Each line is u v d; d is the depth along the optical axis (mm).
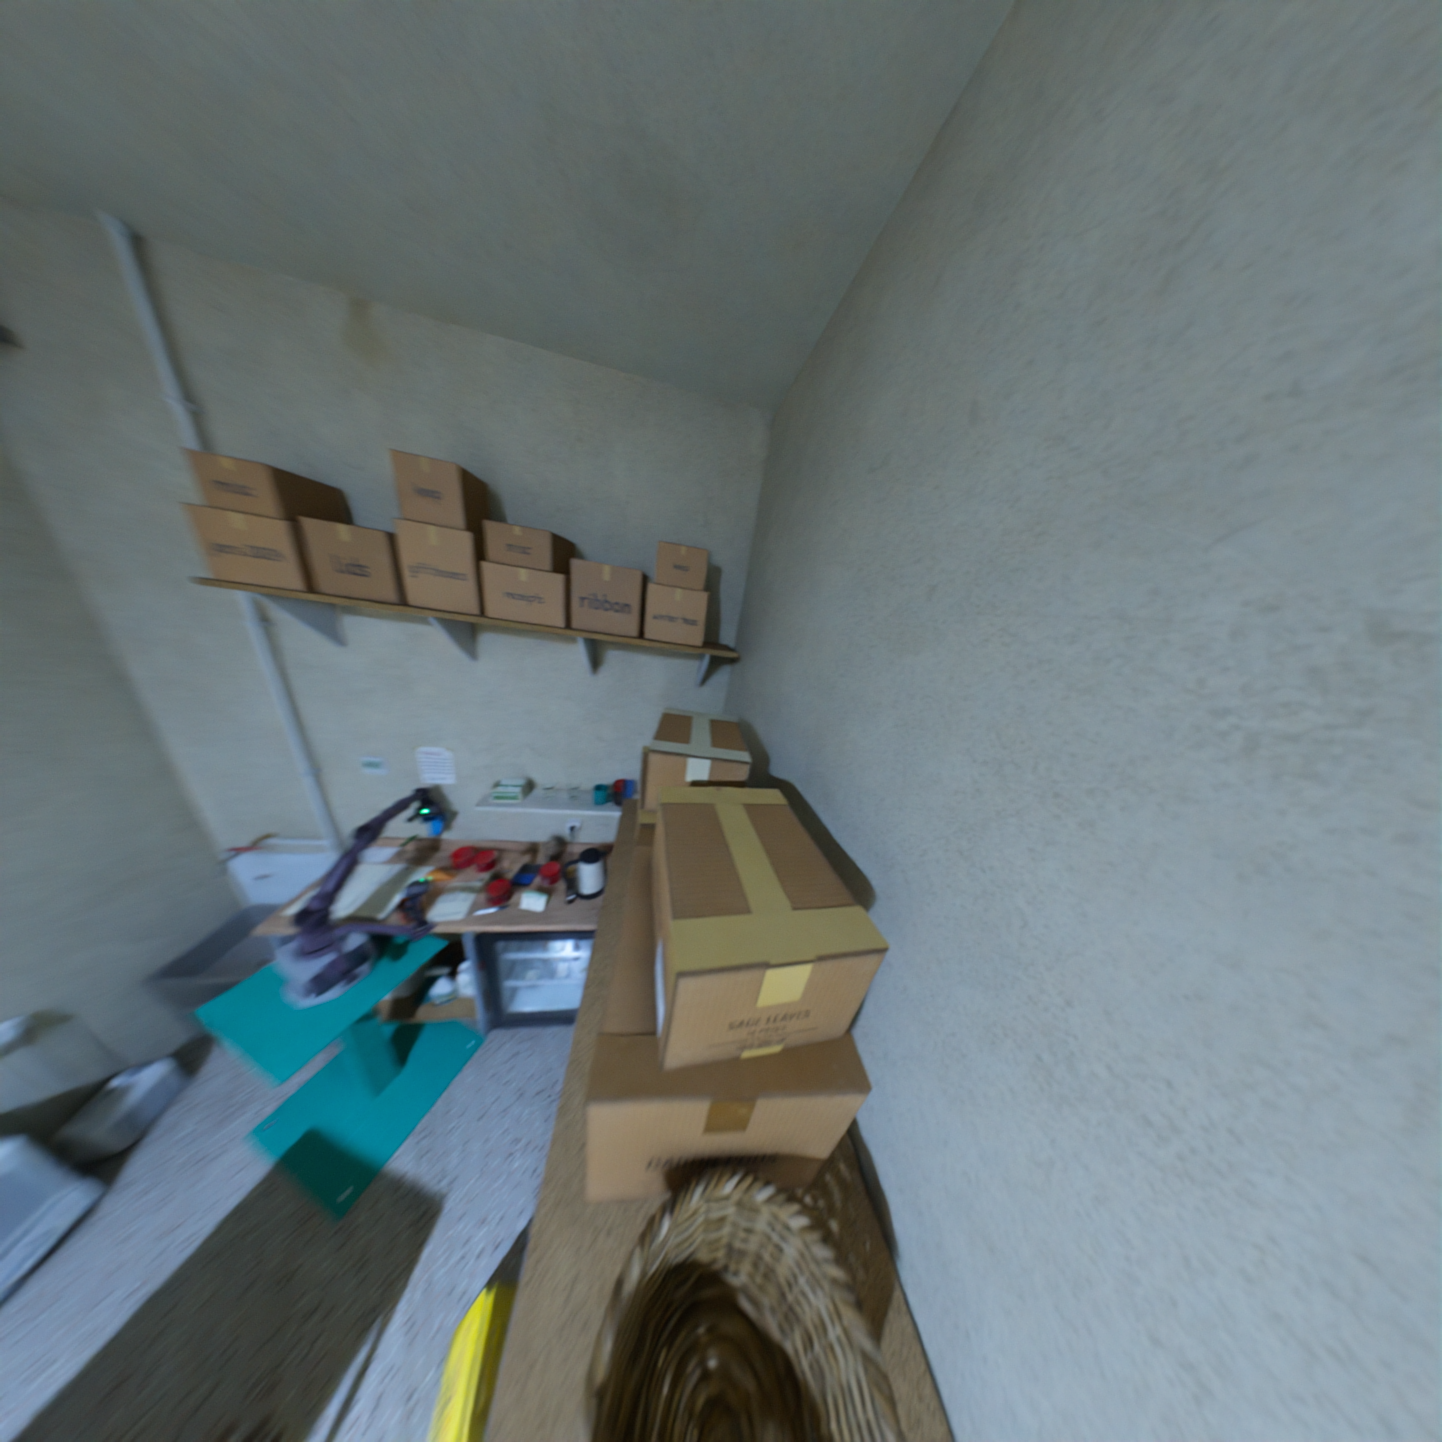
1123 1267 222
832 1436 287
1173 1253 203
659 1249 322
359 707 1493
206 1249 1152
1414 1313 142
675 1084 323
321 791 1620
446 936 2084
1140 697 239
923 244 518
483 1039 1770
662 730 778
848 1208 425
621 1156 354
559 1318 334
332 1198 1272
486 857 1721
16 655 1098
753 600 1329
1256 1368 174
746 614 1422
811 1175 417
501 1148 1451
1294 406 190
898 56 448
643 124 552
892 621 507
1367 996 157
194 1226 1187
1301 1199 167
